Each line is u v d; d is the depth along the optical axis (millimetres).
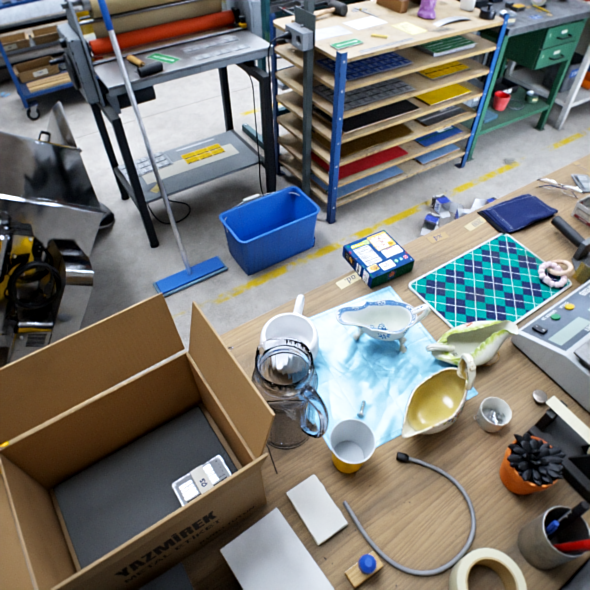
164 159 2533
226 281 2263
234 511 697
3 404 620
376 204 2666
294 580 650
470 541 721
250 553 674
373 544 722
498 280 1107
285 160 2753
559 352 879
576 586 641
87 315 2120
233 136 2701
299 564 664
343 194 2500
